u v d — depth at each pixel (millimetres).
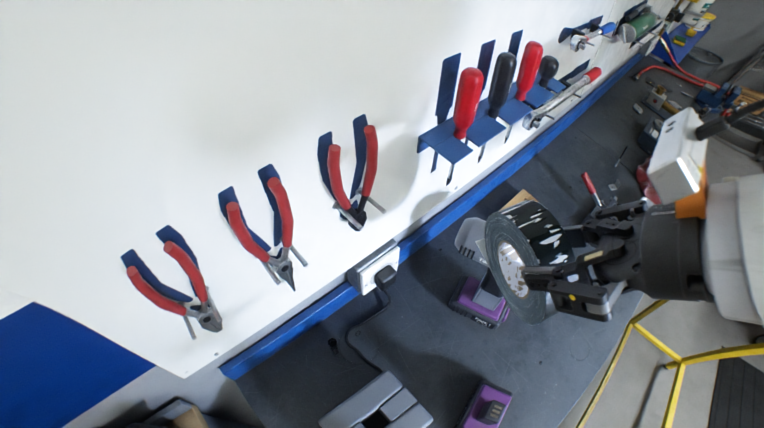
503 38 446
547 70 515
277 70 264
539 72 536
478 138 463
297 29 250
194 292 357
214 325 381
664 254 190
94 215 218
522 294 374
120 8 152
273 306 494
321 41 273
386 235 594
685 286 179
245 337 497
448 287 733
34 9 128
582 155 985
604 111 1139
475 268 760
